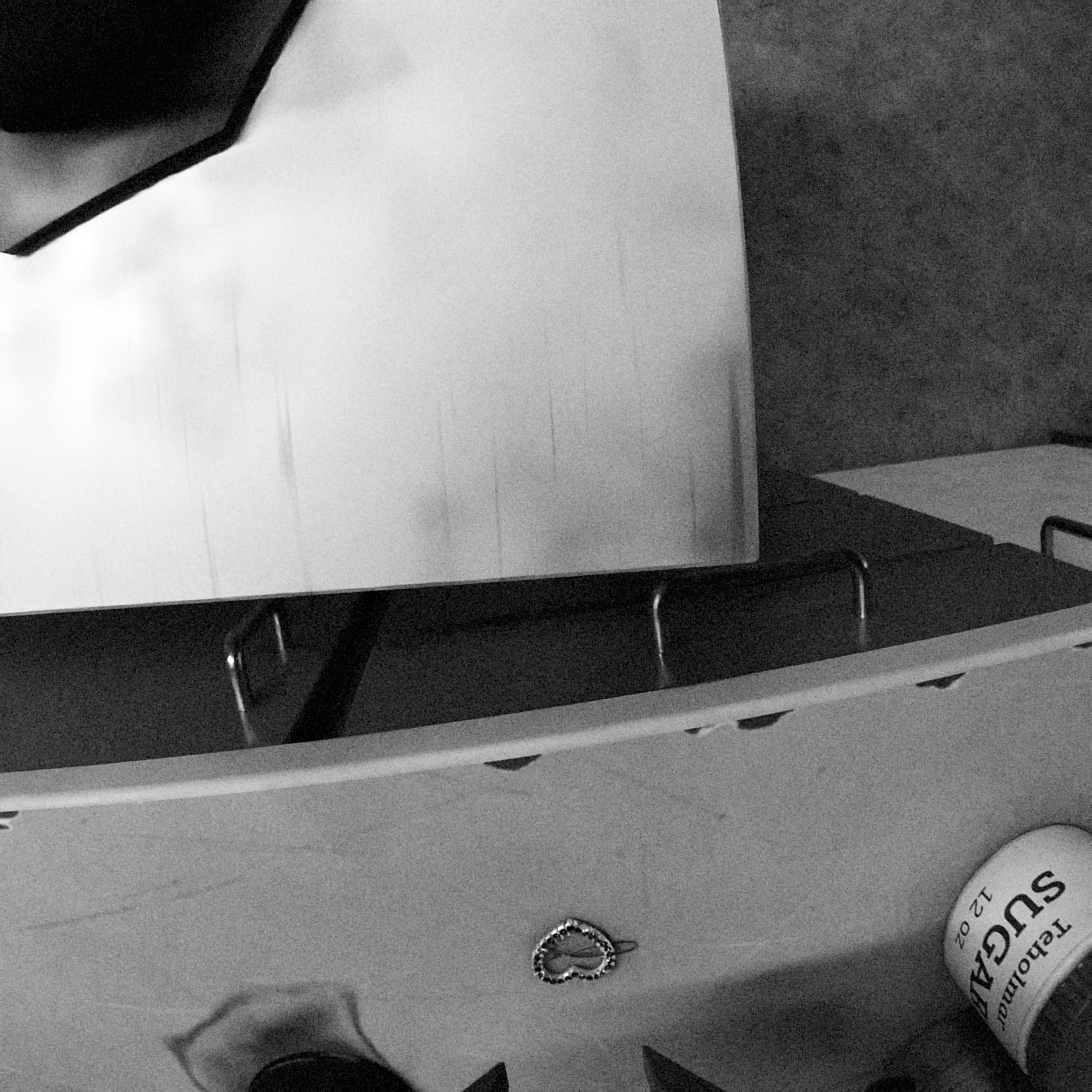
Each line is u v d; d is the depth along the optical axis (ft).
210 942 1.066
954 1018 1.169
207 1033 1.096
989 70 3.736
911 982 1.161
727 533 0.958
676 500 0.947
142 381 0.881
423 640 1.766
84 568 0.914
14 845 1.022
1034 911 0.976
